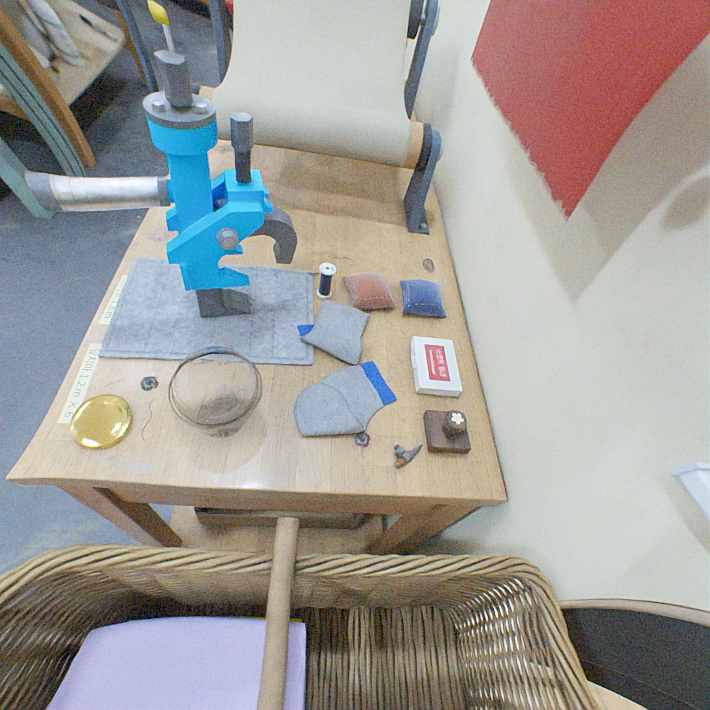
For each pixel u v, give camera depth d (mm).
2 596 258
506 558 321
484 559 318
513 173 576
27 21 2018
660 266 316
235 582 320
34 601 284
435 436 509
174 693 296
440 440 507
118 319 545
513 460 512
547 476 440
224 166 820
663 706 470
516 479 501
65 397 469
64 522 1068
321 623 402
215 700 298
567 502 401
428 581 339
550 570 413
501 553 515
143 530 662
